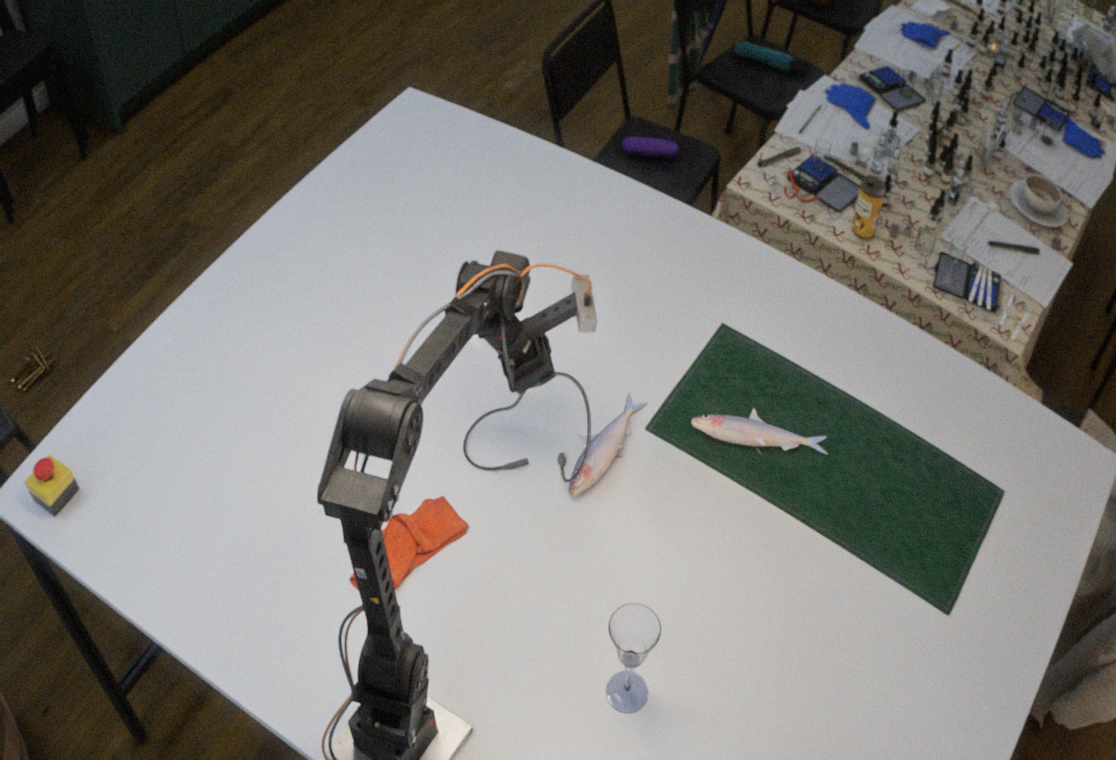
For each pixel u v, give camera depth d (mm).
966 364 2032
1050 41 2854
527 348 1687
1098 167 2572
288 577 1871
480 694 1771
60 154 3820
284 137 3749
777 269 2139
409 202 2248
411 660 1573
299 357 2074
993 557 1848
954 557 1846
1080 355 3239
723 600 1826
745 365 2029
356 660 1802
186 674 2853
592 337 2068
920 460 1933
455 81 3850
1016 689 1743
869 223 2362
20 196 3729
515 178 2269
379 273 2159
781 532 1877
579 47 2728
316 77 3906
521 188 2255
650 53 3908
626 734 1735
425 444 1974
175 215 3598
